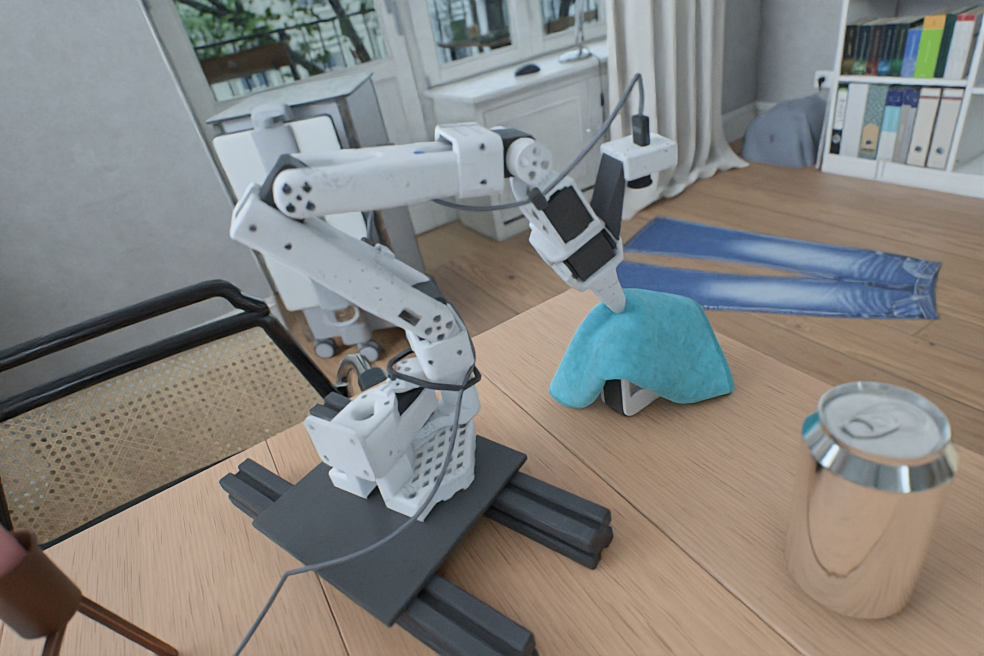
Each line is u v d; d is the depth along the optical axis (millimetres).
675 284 2069
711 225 2421
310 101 1583
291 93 1811
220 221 2021
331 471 414
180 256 1994
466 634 316
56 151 1708
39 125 1665
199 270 2044
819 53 2902
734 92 3190
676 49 2611
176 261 1993
